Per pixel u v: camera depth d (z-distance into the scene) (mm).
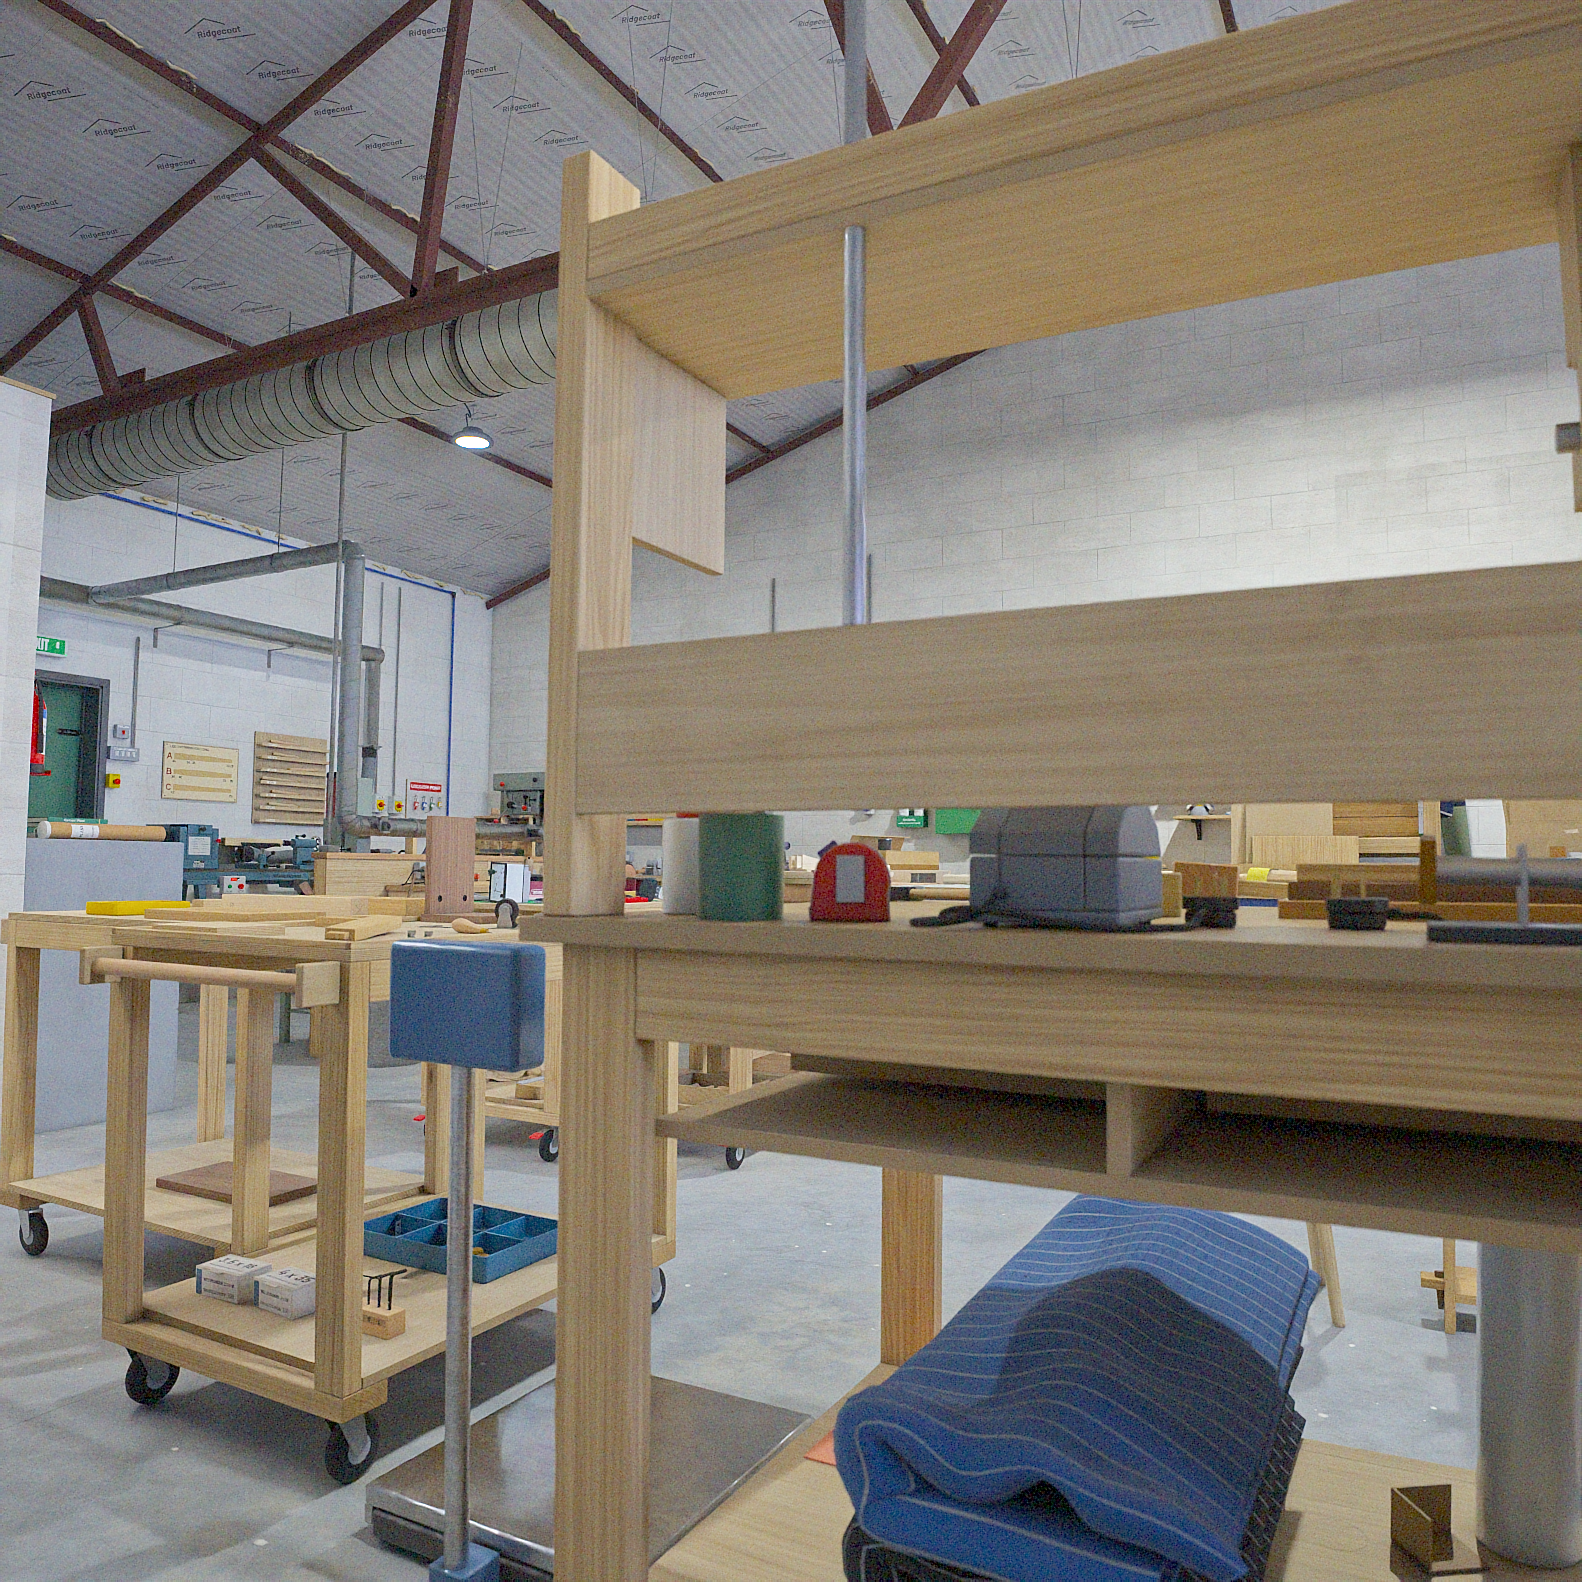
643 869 9324
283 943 1834
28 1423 1933
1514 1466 1282
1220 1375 1209
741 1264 2832
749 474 9471
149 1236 2947
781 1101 1247
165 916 2581
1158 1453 1025
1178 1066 896
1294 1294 1493
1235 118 896
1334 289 7477
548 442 8436
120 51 4672
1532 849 4097
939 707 985
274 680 8592
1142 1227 1596
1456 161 928
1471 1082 803
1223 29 6155
